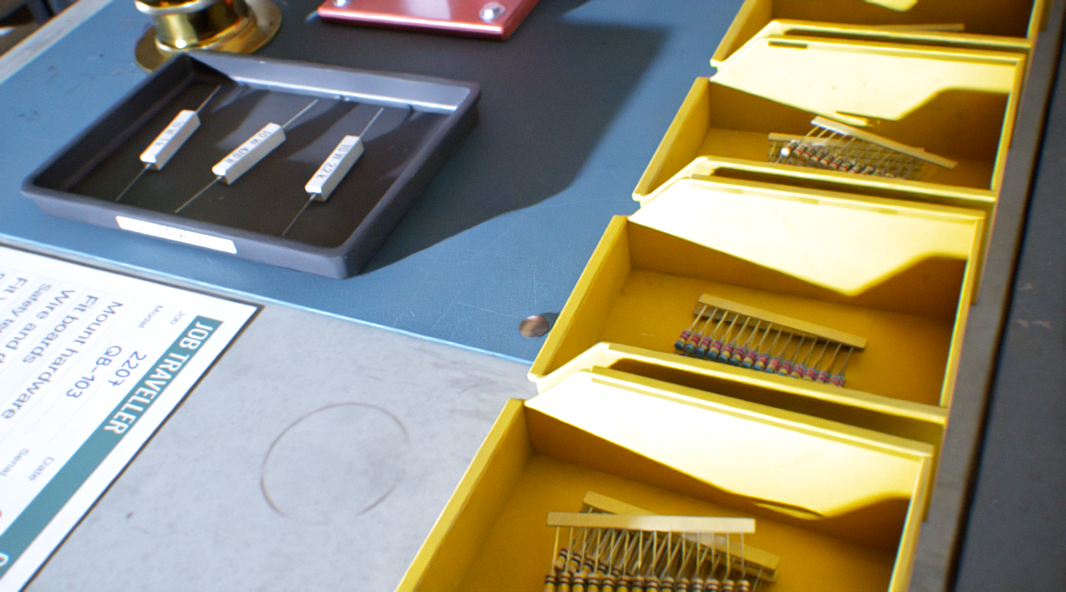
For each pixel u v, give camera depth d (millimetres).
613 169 562
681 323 471
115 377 507
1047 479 382
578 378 384
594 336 469
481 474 389
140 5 706
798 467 364
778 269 466
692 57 632
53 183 619
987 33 599
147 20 787
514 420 406
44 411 497
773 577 370
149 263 566
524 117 612
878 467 346
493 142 599
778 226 450
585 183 557
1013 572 358
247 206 583
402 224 556
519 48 671
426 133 609
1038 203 489
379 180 582
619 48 652
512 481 416
